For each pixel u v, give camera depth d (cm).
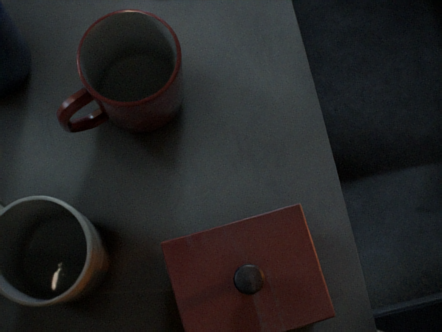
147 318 50.9
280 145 54.1
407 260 139.2
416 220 141.1
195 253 44.2
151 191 53.2
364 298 51.4
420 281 138.2
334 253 52.2
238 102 54.9
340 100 147.0
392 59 149.3
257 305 43.5
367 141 145.0
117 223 52.6
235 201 53.0
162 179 53.4
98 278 48.1
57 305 51.1
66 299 43.2
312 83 55.3
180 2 56.8
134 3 56.8
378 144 144.8
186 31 56.2
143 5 56.8
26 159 53.7
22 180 53.3
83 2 56.8
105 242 50.0
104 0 56.9
